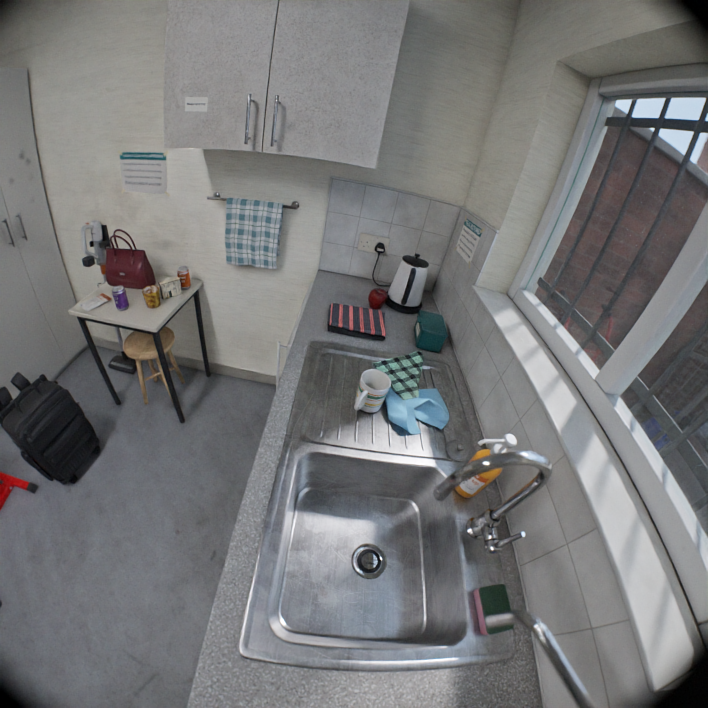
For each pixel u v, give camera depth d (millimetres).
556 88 576
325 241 1375
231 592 394
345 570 587
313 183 1218
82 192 1245
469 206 1140
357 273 1464
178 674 672
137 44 818
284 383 818
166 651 728
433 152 1089
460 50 819
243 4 584
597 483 387
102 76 888
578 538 367
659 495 326
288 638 372
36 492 1035
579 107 592
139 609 823
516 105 762
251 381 1996
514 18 697
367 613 512
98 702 490
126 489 1220
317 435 703
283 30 640
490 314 838
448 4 711
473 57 828
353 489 746
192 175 1209
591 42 391
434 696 288
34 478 1083
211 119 817
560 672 144
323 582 558
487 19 722
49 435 960
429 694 291
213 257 1470
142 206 1304
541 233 815
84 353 1866
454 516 570
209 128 836
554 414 517
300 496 725
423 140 1064
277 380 1227
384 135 1069
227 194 1264
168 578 960
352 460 668
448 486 402
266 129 839
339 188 1217
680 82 280
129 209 1313
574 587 332
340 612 508
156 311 1253
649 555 275
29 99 875
